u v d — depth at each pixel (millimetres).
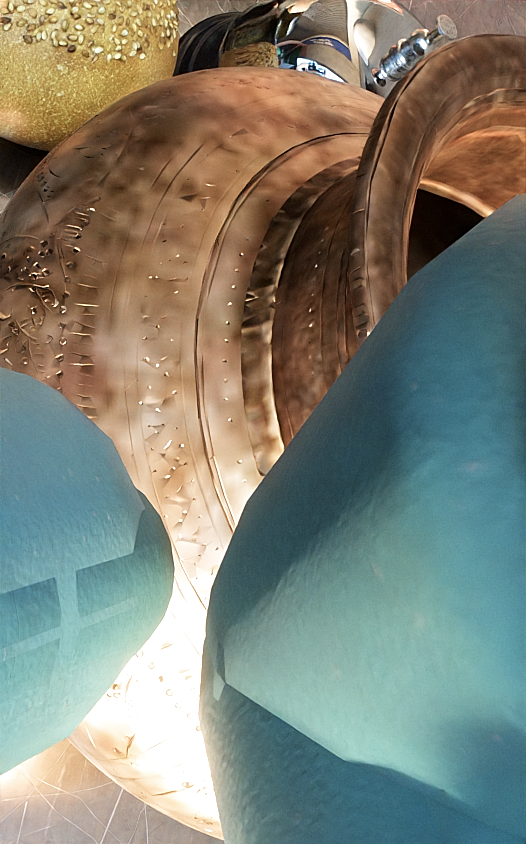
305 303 123
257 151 140
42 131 212
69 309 133
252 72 155
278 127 144
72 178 141
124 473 50
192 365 130
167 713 137
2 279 139
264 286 130
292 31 213
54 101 206
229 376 130
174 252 133
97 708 141
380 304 101
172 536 131
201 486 130
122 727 140
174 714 137
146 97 149
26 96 204
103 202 137
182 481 130
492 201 150
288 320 126
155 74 214
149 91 151
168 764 142
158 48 211
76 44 199
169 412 130
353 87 163
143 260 133
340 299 118
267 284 130
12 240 141
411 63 213
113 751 145
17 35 196
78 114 210
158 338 131
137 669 135
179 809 150
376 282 102
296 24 213
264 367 128
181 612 132
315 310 122
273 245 132
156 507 131
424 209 200
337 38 209
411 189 107
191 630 133
